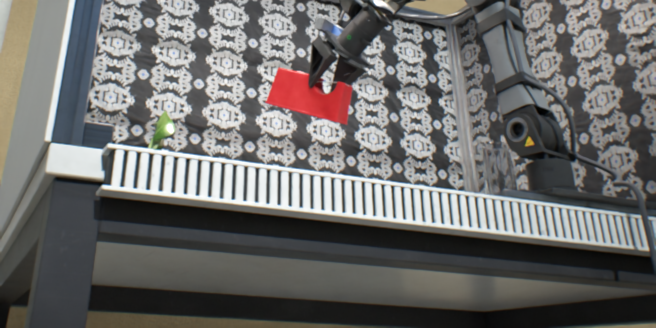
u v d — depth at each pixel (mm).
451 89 2214
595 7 1776
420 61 2215
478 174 2060
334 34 1489
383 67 2147
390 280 1313
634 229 874
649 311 1407
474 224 785
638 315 1428
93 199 675
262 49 2005
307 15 2122
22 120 1207
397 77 2151
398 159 2019
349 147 1973
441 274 1222
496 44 1135
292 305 1651
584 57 1776
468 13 2231
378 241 773
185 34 1929
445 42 2293
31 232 778
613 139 1643
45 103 765
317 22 1509
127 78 1806
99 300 1494
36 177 746
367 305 1723
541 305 1665
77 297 631
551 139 1034
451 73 2236
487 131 2062
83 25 747
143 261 1169
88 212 668
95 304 1487
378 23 1424
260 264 1167
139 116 1773
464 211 787
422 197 777
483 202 803
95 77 1773
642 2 1646
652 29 1605
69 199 666
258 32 2026
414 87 2159
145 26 1892
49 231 647
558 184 981
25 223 890
